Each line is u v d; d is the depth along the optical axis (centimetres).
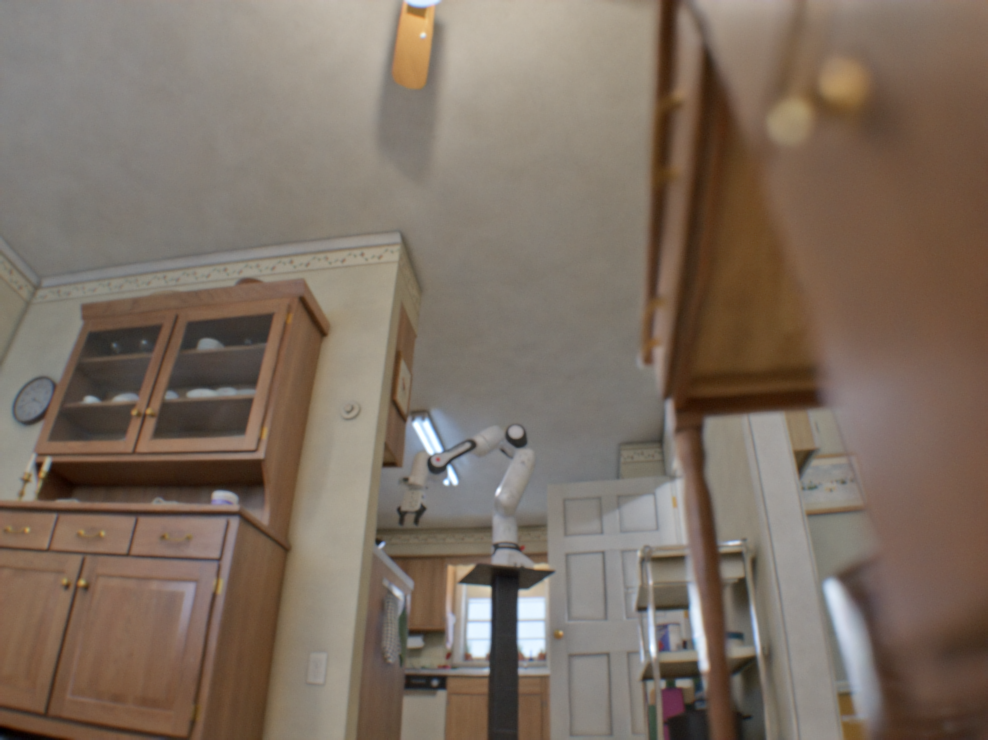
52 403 263.8
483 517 669.9
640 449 517.0
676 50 61.1
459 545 688.6
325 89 257.6
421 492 298.5
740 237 73.7
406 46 220.8
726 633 82.4
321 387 286.6
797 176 31.6
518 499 289.8
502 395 461.5
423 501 297.8
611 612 427.7
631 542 451.7
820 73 26.8
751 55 36.9
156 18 226.6
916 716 46.0
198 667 183.4
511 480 299.0
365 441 268.5
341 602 232.4
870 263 24.1
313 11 228.1
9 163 283.1
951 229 17.9
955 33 16.1
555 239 330.8
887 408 23.4
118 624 193.9
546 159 287.9
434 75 252.6
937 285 19.1
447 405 474.8
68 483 271.5
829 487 320.7
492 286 362.7
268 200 309.6
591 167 291.1
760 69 35.5
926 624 20.1
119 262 346.7
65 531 215.8
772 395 100.8
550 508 476.6
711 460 310.7
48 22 223.4
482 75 252.4
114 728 176.6
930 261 19.4
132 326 281.6
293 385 266.7
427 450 538.4
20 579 207.0
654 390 452.7
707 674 80.1
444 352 417.8
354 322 304.2
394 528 706.6
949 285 18.4
